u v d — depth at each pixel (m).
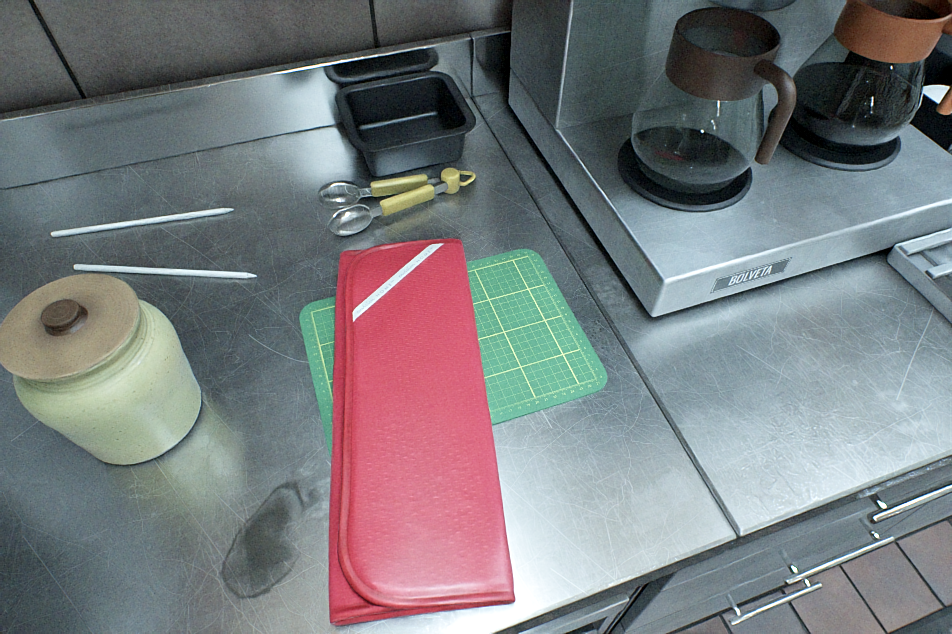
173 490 0.592
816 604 1.380
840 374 0.677
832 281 0.760
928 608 1.376
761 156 0.652
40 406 0.514
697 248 0.690
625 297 0.743
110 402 0.520
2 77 0.792
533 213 0.834
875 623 1.356
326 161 0.900
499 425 0.636
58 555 0.554
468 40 0.925
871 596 1.391
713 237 0.701
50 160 0.849
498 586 0.516
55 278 0.758
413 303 0.687
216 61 0.865
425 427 0.596
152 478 0.599
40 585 0.538
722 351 0.695
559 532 0.569
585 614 0.773
